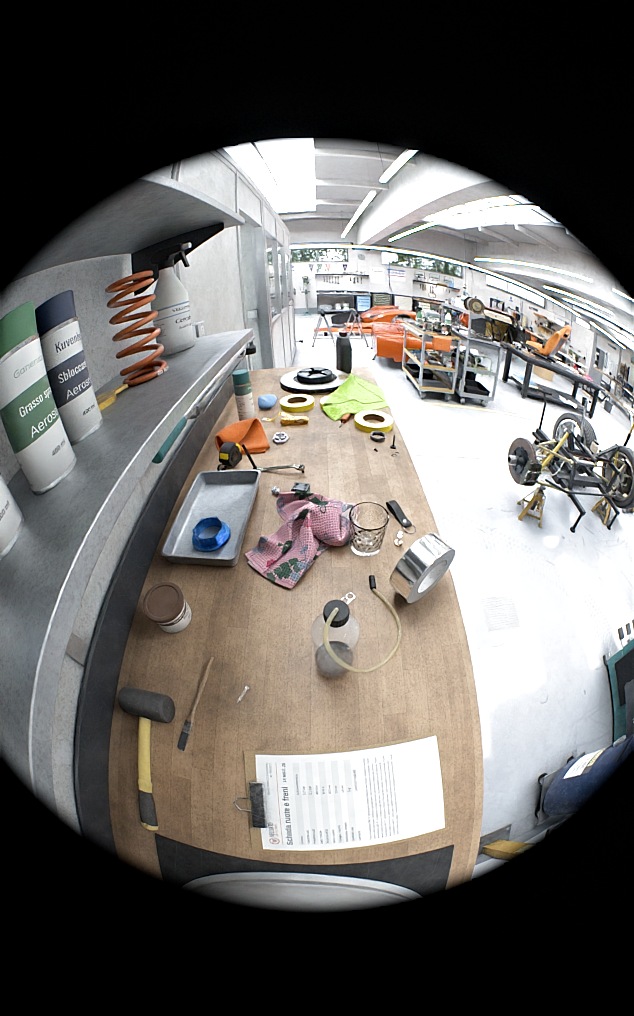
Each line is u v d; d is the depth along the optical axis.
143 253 0.374
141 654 0.518
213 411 1.119
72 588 0.149
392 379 3.848
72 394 0.237
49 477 0.207
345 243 7.230
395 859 0.212
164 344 0.504
